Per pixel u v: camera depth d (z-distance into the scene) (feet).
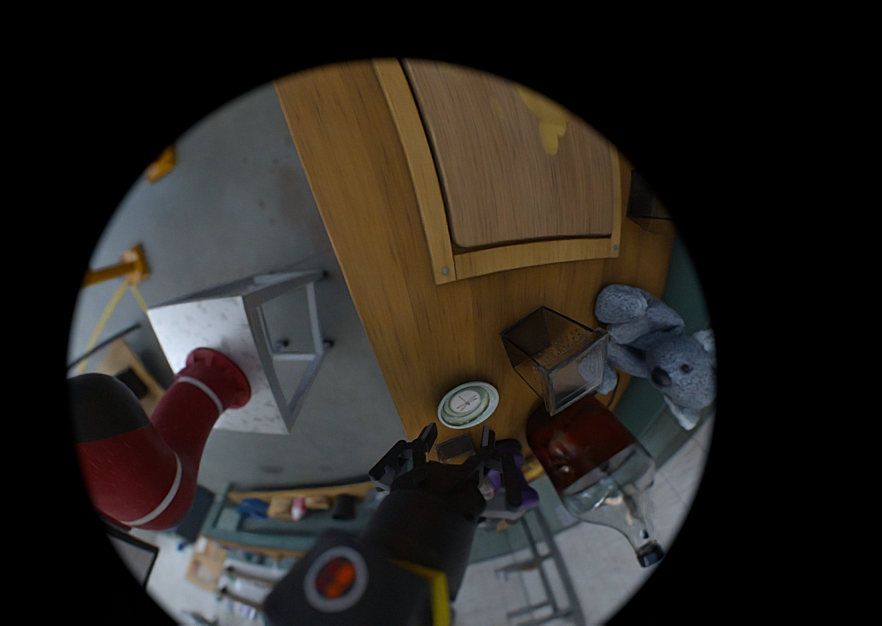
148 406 3.597
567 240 0.485
